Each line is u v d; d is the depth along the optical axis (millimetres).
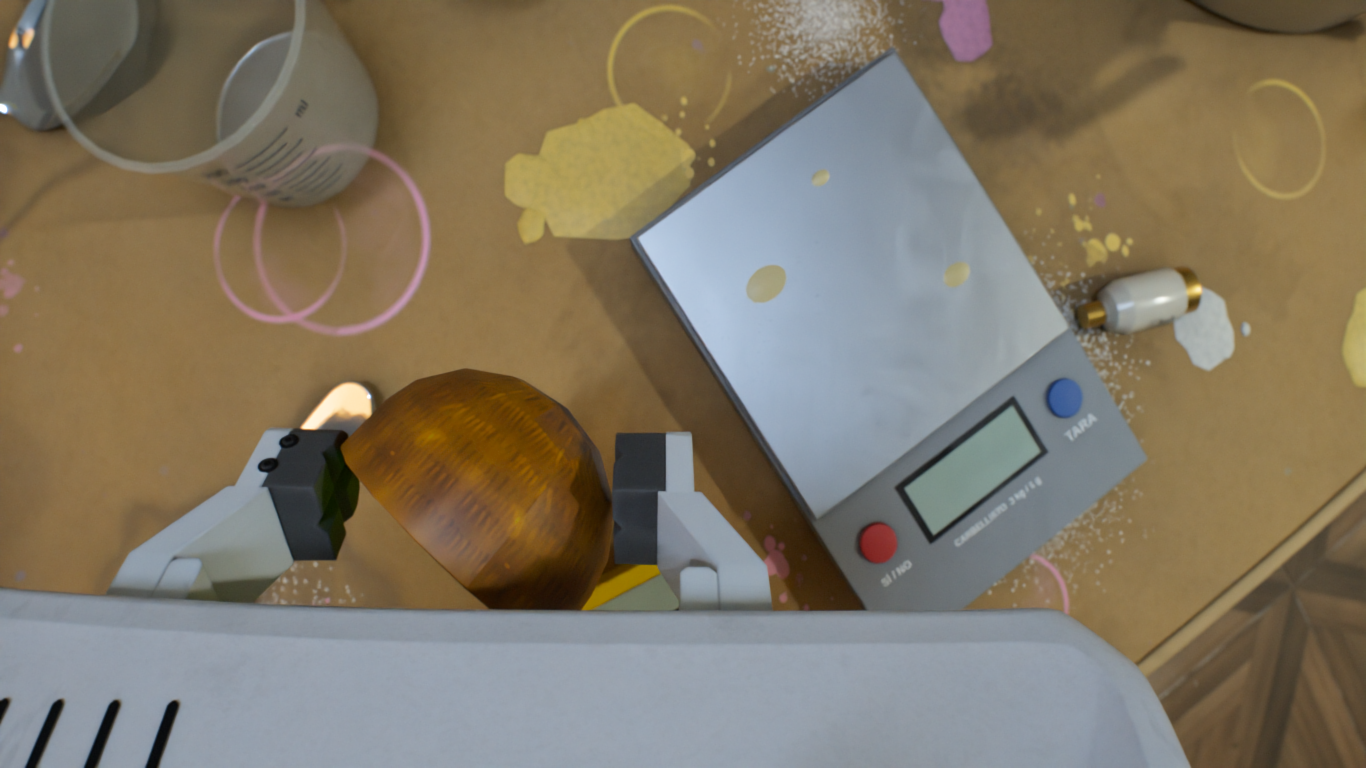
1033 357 325
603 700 100
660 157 339
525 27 338
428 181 335
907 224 321
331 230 334
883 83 321
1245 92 350
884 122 321
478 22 338
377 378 333
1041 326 322
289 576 330
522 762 93
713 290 317
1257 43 351
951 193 321
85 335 329
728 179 318
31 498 326
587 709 99
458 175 336
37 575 326
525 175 336
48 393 327
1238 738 1222
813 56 343
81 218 329
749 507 338
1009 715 99
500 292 336
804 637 107
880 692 101
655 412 337
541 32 338
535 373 336
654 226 317
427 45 337
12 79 328
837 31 343
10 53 327
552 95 338
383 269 334
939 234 321
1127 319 326
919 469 322
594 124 338
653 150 338
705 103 341
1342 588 1234
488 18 338
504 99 337
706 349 320
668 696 100
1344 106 352
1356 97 353
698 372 338
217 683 99
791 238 319
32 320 328
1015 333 321
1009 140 345
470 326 335
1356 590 1235
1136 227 347
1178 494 345
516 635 107
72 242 329
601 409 336
